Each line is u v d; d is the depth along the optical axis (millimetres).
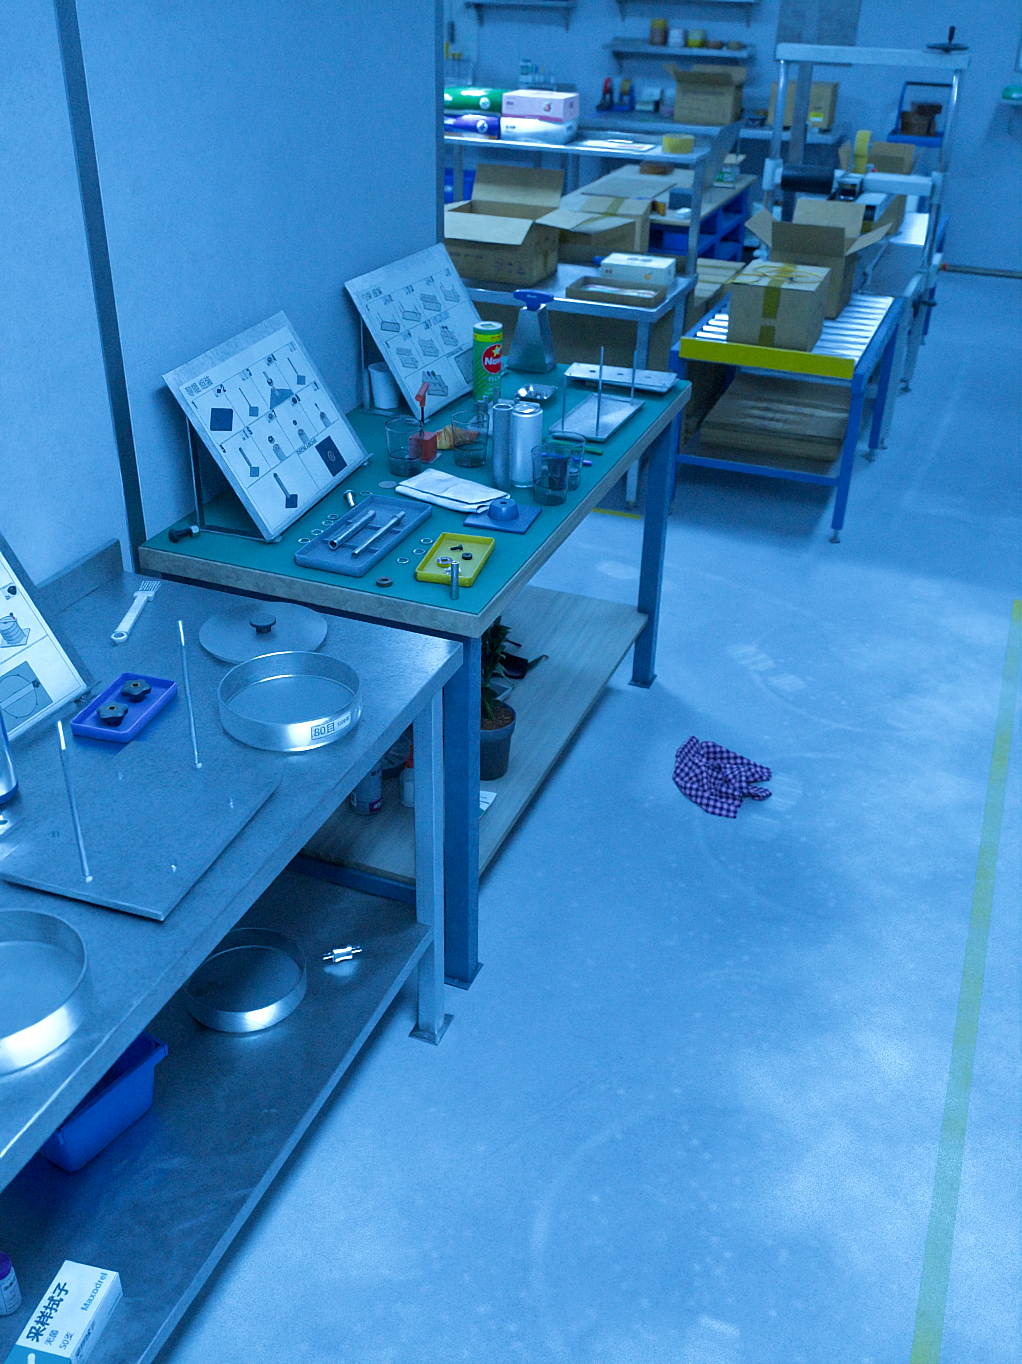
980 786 3192
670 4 7846
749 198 8199
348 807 2693
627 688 3564
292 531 2377
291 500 2410
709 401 5255
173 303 2285
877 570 4248
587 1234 2083
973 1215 2128
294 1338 1921
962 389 5929
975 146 7598
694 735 3365
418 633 2093
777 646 3788
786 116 7364
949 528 4556
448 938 2521
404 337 2920
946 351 6454
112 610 2138
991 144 7563
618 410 2975
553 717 3012
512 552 2318
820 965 2632
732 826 3030
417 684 1953
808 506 4702
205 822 1617
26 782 1714
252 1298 1975
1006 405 5743
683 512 4631
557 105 4419
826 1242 2079
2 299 1900
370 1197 2134
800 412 4638
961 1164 2215
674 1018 2496
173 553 2292
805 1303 1986
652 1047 2431
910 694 3567
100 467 2190
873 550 4383
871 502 4747
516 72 8367
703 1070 2385
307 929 2293
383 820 2656
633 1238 2078
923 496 4807
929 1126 2284
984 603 4056
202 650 2029
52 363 2028
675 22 7882
